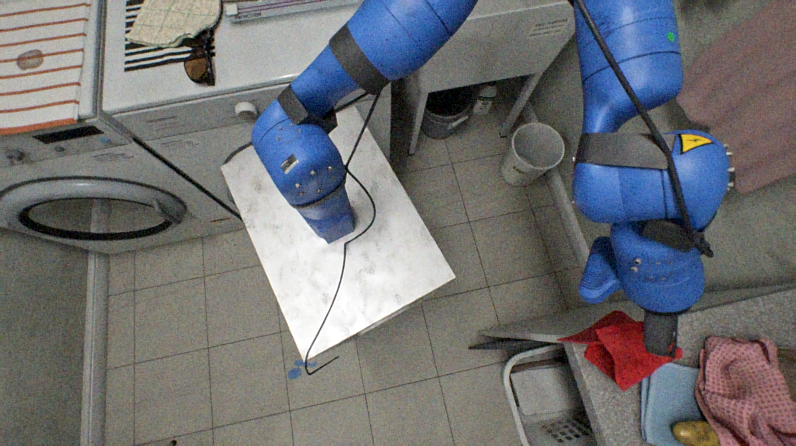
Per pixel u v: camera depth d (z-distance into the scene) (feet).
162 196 3.826
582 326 2.887
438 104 6.206
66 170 3.147
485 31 3.497
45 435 3.989
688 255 1.010
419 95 4.509
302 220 2.342
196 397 4.875
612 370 2.050
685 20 3.076
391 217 2.346
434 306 5.235
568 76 4.795
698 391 2.106
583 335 2.283
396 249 2.279
